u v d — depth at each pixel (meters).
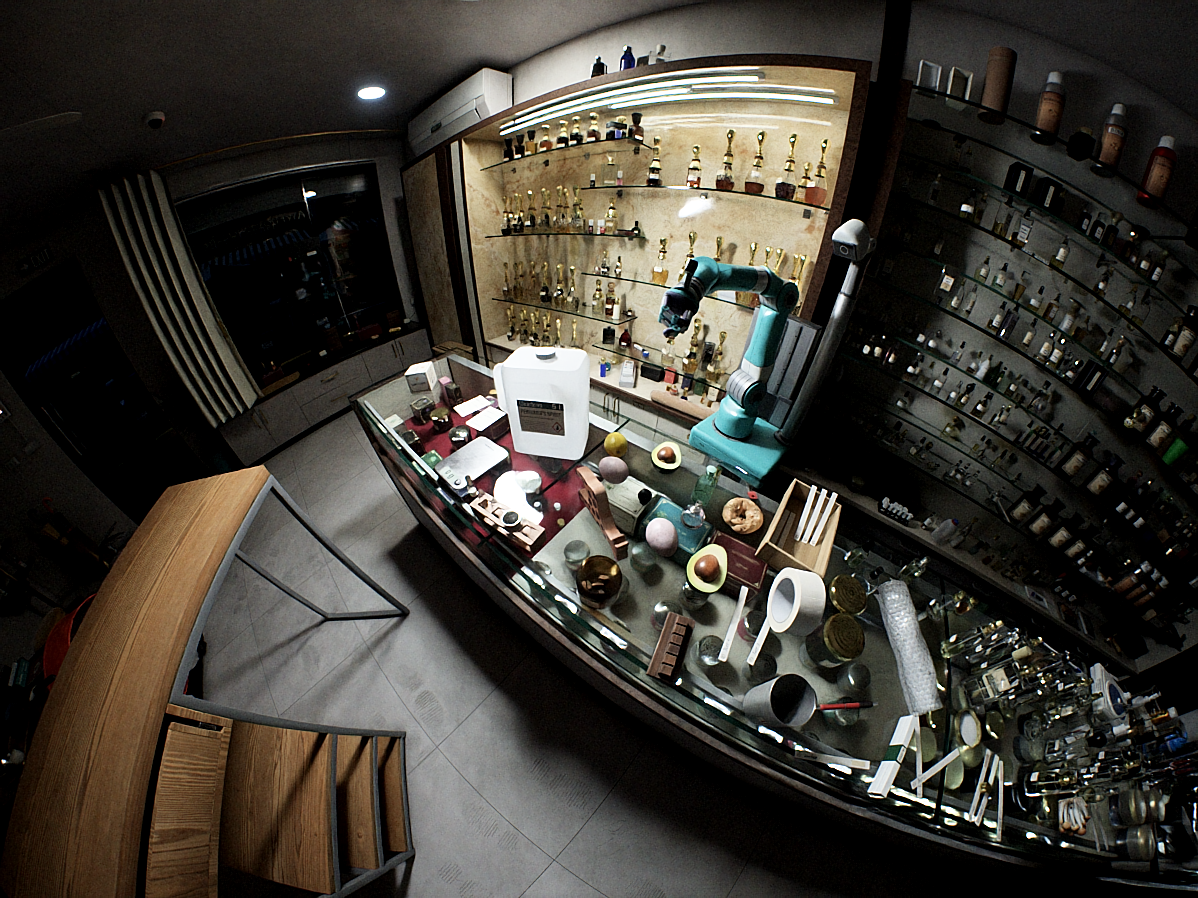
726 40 0.537
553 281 1.841
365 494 1.680
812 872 0.380
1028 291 0.411
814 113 0.583
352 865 0.280
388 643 1.043
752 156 0.825
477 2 0.439
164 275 0.653
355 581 1.237
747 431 0.889
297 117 0.797
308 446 2.014
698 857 0.509
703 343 1.484
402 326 2.671
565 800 0.681
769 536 0.517
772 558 0.514
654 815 0.640
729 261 1.164
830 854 0.413
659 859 0.516
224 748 0.185
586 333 1.931
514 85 1.070
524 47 0.811
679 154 0.976
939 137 0.369
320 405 2.105
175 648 0.186
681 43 0.619
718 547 0.516
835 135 0.595
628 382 1.616
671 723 0.500
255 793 0.252
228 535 0.376
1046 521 0.504
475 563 0.757
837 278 0.766
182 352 0.917
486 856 0.495
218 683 0.635
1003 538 0.785
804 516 0.584
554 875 0.470
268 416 1.720
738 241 1.086
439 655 1.047
